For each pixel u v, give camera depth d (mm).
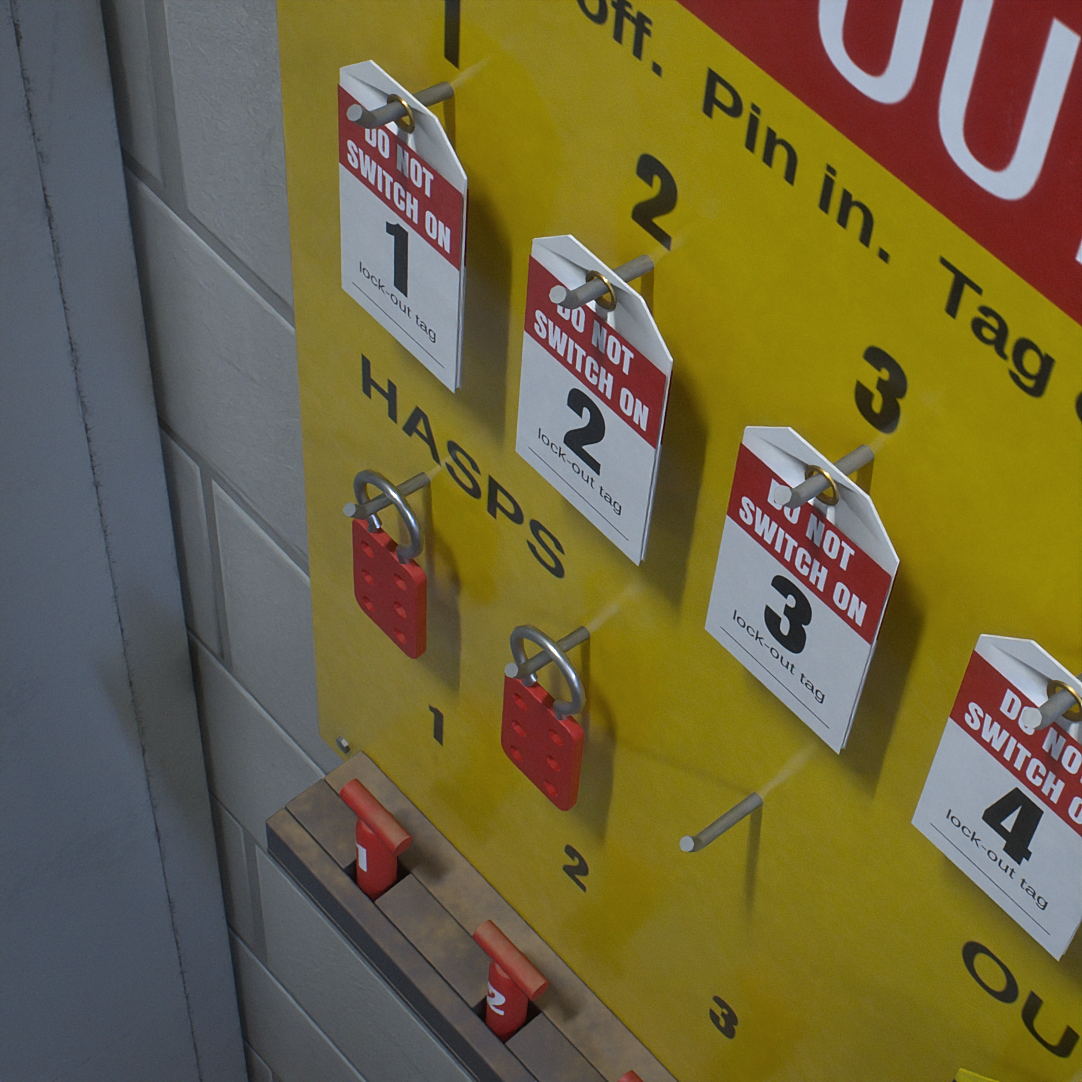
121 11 1031
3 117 1024
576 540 916
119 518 1288
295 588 1254
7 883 1449
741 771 916
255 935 1718
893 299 678
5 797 1383
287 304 1065
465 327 890
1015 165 608
